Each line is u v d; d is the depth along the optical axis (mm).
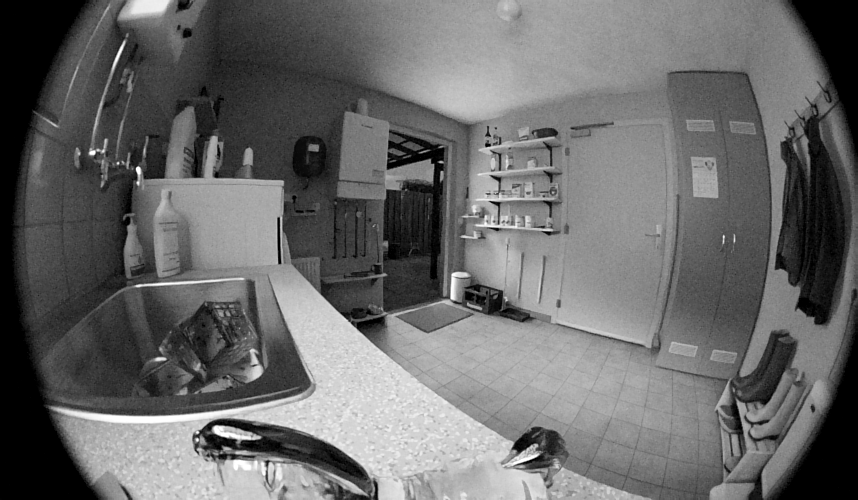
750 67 486
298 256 1917
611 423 932
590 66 1459
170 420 83
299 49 1372
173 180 461
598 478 613
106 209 253
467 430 155
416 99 2448
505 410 1189
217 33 853
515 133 2667
